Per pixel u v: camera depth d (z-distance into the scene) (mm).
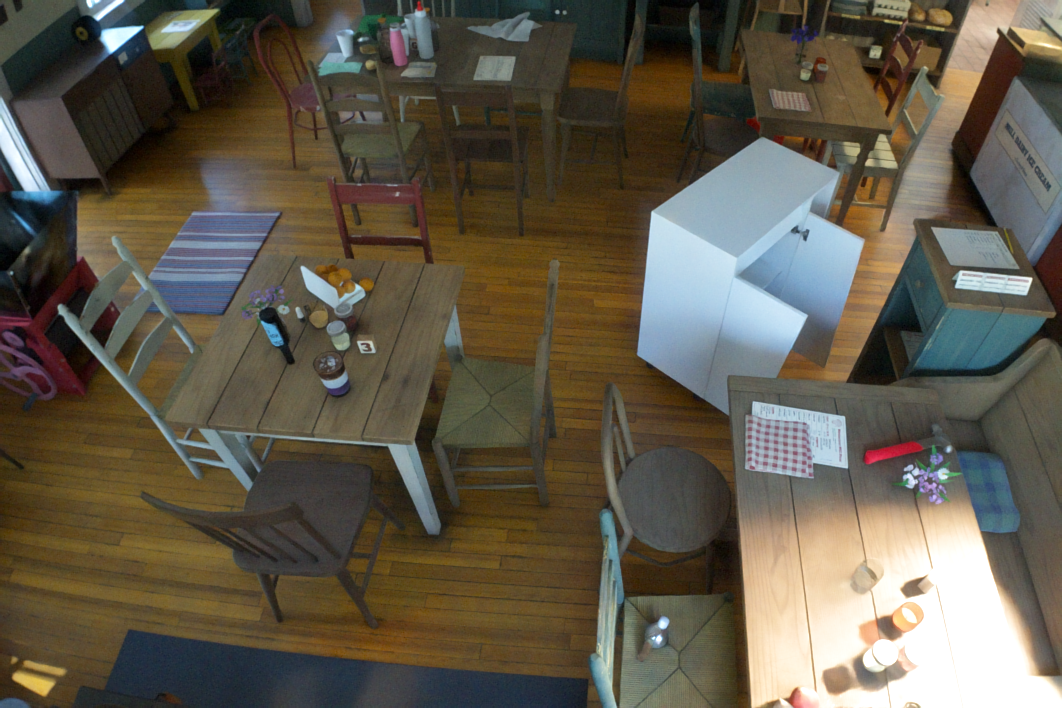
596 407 2994
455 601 2386
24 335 2558
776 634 1630
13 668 2052
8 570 2285
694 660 1869
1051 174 3455
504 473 2744
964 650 1623
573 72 5087
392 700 2146
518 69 3475
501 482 2716
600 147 4397
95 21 3622
